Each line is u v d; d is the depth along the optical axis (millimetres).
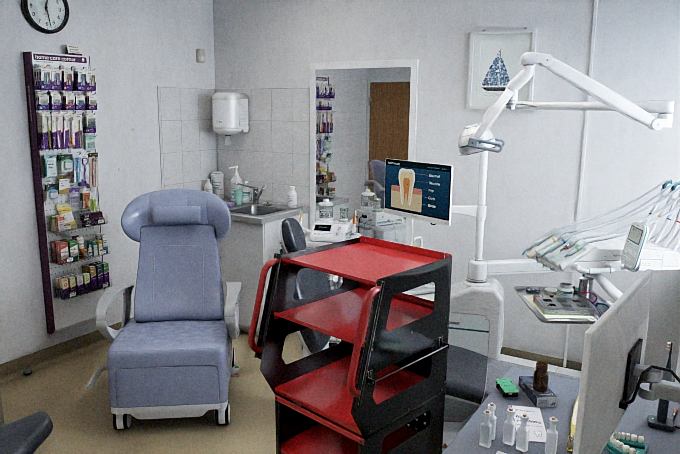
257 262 4304
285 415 2235
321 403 2055
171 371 3035
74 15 3835
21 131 3623
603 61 3438
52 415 3288
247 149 4920
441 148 4046
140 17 4278
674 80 3266
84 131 3908
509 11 3668
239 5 4736
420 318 2018
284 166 4750
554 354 3867
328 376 2263
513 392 1962
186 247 3560
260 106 4779
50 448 2968
